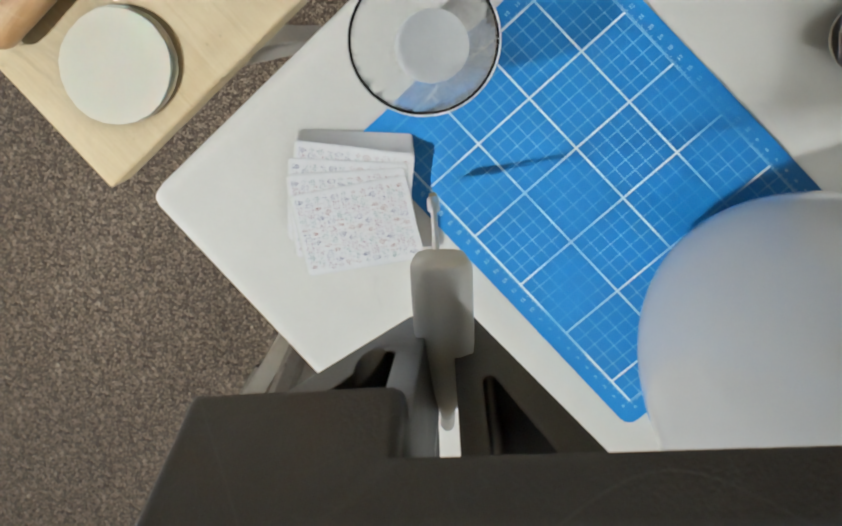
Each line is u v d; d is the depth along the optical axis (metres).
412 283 0.095
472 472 0.056
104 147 0.364
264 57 0.686
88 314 1.191
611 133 0.350
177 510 0.057
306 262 0.361
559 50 0.349
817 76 0.339
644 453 0.055
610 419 0.369
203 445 0.064
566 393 0.371
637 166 0.351
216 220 0.382
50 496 1.238
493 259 0.364
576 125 0.352
